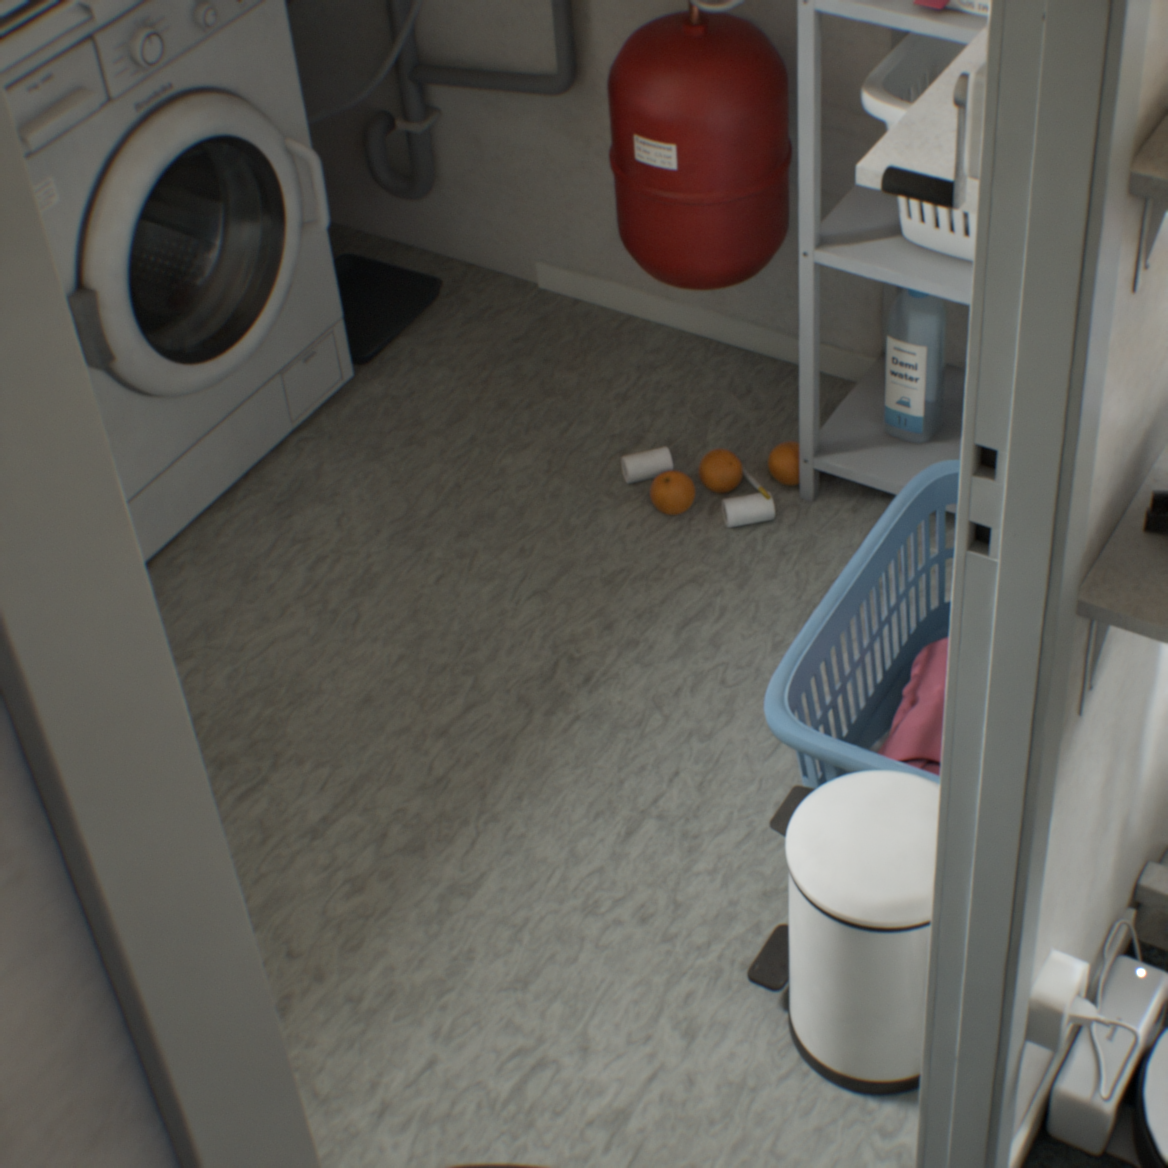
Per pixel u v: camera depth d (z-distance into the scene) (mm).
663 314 3542
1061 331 1435
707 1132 2345
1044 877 1960
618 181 3018
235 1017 682
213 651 2971
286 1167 746
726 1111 2365
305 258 3222
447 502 3211
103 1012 634
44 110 2623
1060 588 1590
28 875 580
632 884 2622
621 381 3438
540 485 3236
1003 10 1309
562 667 2925
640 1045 2437
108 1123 655
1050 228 1386
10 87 2563
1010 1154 2251
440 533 3155
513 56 3367
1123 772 2179
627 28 3213
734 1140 2336
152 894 617
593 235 3527
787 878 2623
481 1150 2336
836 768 2745
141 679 580
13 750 558
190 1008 655
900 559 3079
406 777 2774
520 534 3148
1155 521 1737
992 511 1581
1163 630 1663
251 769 2793
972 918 1900
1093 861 2182
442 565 3099
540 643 2964
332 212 3827
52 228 2705
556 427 3348
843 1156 2317
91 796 576
